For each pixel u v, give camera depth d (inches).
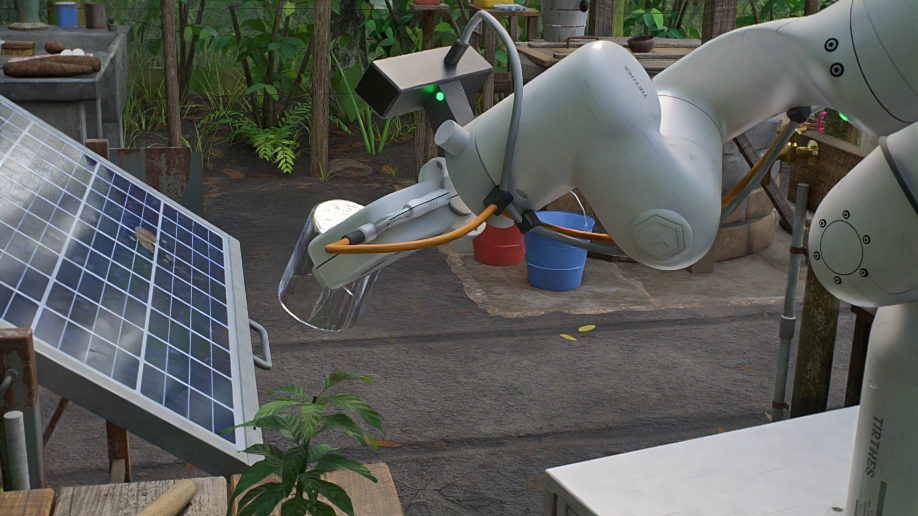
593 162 27.84
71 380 47.76
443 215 30.04
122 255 65.81
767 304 158.26
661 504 38.88
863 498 35.78
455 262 173.97
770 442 43.70
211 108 265.12
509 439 115.65
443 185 31.10
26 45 159.42
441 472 108.48
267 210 201.96
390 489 41.80
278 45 232.51
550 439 115.86
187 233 79.36
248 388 59.14
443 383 129.10
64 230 63.19
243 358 62.87
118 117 170.36
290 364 133.52
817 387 104.29
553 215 167.03
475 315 151.30
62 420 117.63
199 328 63.03
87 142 82.67
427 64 30.45
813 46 25.76
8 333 45.28
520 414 121.52
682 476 40.87
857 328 105.95
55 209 65.46
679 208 27.88
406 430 117.14
